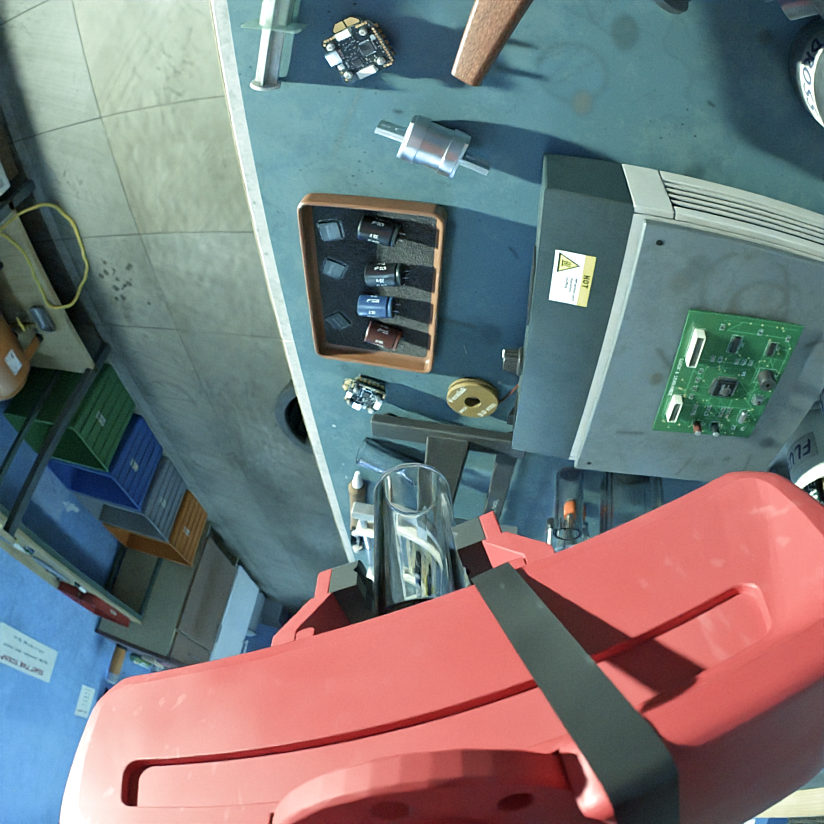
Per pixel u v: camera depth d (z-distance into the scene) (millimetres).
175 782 92
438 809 66
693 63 210
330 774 70
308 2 224
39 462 1512
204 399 2010
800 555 81
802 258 221
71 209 1318
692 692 62
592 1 198
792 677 55
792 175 240
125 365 1929
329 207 338
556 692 76
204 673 126
